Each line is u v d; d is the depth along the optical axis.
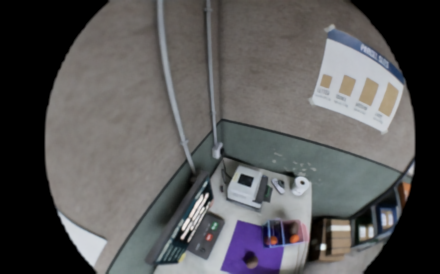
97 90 0.176
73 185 0.142
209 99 0.677
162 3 0.193
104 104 0.204
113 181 0.263
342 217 1.107
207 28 0.427
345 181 0.795
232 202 0.806
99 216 0.209
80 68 0.114
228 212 0.755
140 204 0.373
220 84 0.746
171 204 0.566
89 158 0.189
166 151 0.467
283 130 0.780
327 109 0.577
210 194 0.602
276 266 0.483
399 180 0.439
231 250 0.573
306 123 0.684
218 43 0.571
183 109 0.500
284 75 0.574
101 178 0.226
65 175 0.122
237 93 0.746
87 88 0.150
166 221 0.543
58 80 0.067
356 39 0.281
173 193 0.568
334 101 0.531
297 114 0.676
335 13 0.255
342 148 0.661
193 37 0.397
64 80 0.085
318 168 0.842
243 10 0.423
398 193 0.416
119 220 0.280
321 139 0.699
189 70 0.455
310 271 0.858
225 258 0.536
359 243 0.643
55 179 0.089
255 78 0.646
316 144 0.736
